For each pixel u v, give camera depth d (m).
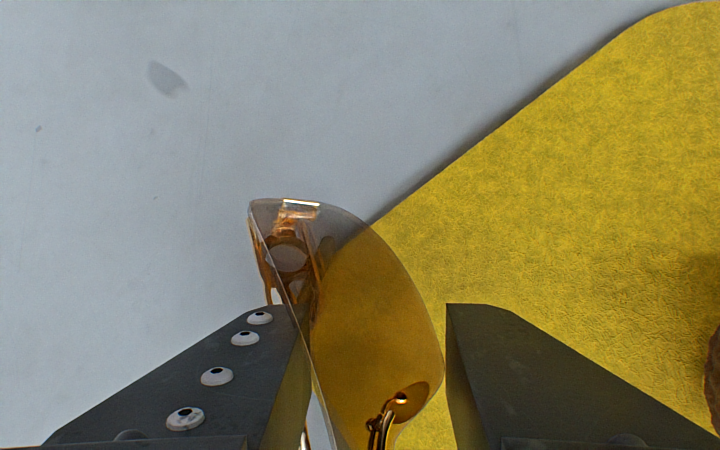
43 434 0.204
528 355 0.126
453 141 0.204
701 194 0.181
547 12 0.209
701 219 0.180
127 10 0.242
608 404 0.107
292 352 0.130
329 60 0.220
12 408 0.208
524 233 0.188
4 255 0.224
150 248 0.215
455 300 0.186
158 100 0.229
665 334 0.174
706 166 0.183
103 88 0.235
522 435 0.098
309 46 0.223
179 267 0.211
